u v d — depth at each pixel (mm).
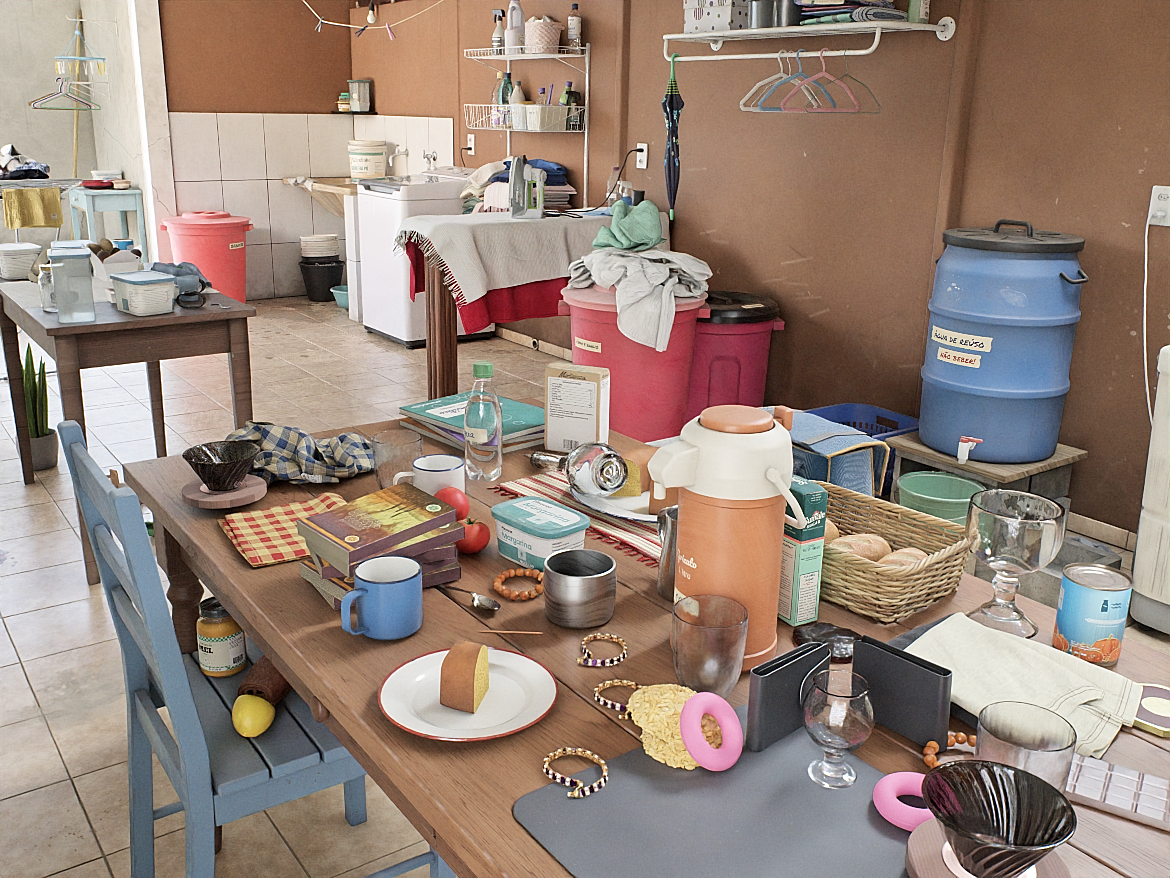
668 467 1138
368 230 6435
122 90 7388
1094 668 1173
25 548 3425
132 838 1876
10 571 3258
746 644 1200
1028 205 3670
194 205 7363
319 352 6180
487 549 1539
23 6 7789
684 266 3938
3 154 5623
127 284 3087
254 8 7292
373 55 7479
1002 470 3386
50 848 2059
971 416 3427
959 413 3451
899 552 1406
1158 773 1043
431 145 6983
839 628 1305
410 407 2103
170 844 2077
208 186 7387
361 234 6524
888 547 1466
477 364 1774
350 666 1213
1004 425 3396
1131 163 3367
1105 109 3407
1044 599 3117
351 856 2052
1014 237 3364
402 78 7185
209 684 1785
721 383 4481
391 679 1160
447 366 4833
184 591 1882
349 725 1136
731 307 4392
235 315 3198
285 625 1305
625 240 4018
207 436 4599
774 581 1202
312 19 7536
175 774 1607
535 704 1121
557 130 5546
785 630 1316
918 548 1476
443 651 1220
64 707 2535
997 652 1204
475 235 4530
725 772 1028
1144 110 3310
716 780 1016
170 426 4730
